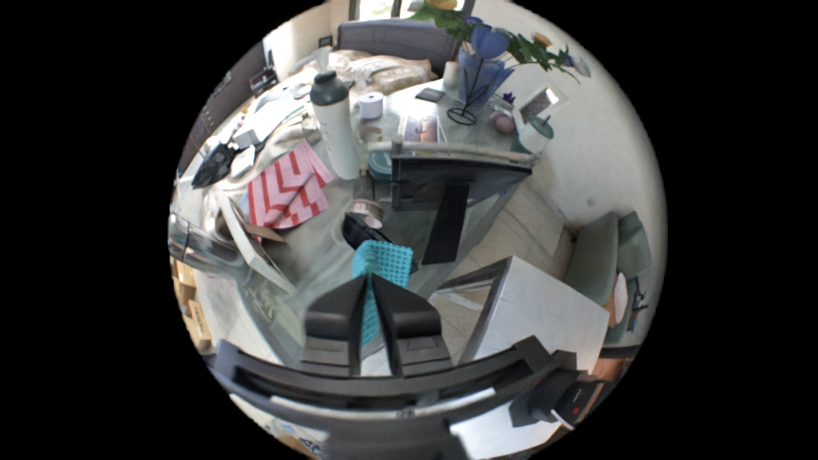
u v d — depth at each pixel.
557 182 1.196
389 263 0.274
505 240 1.223
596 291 0.610
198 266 0.103
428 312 0.072
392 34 0.851
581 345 0.238
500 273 0.307
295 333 0.243
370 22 0.755
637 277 0.699
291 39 0.741
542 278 0.284
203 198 0.525
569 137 0.844
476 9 0.387
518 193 1.391
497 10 0.312
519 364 0.057
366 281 0.129
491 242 1.203
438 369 0.053
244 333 0.725
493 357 0.061
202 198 0.526
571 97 0.596
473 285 0.437
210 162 0.447
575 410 0.080
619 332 0.488
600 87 0.322
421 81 0.901
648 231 0.480
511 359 0.056
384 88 0.850
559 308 0.267
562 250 1.268
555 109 0.325
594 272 0.715
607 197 0.825
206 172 0.442
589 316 0.265
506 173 0.166
